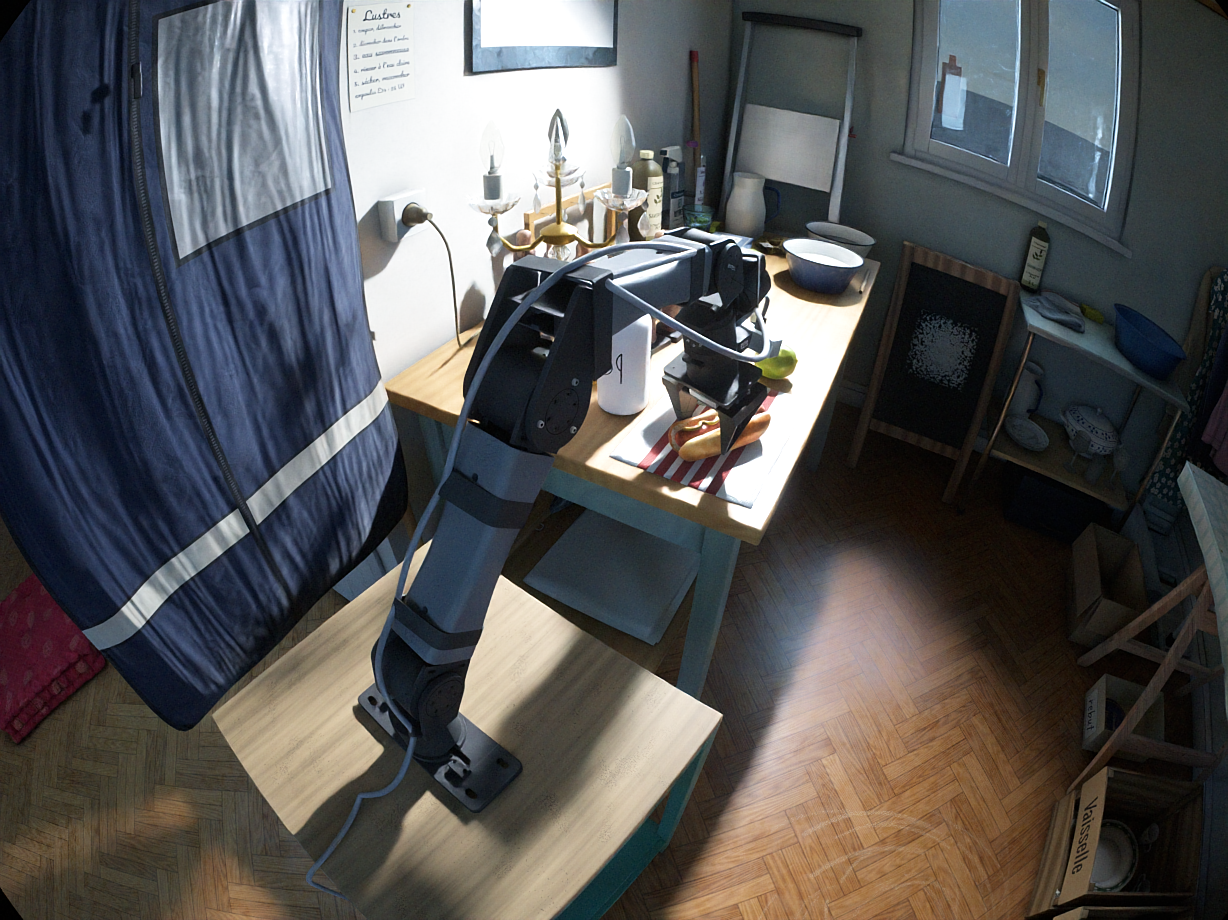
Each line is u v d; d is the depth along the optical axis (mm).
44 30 123
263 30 358
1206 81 607
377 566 1155
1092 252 1366
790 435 825
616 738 548
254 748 487
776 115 1612
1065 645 1311
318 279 604
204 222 426
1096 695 1089
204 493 530
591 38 1012
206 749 1030
